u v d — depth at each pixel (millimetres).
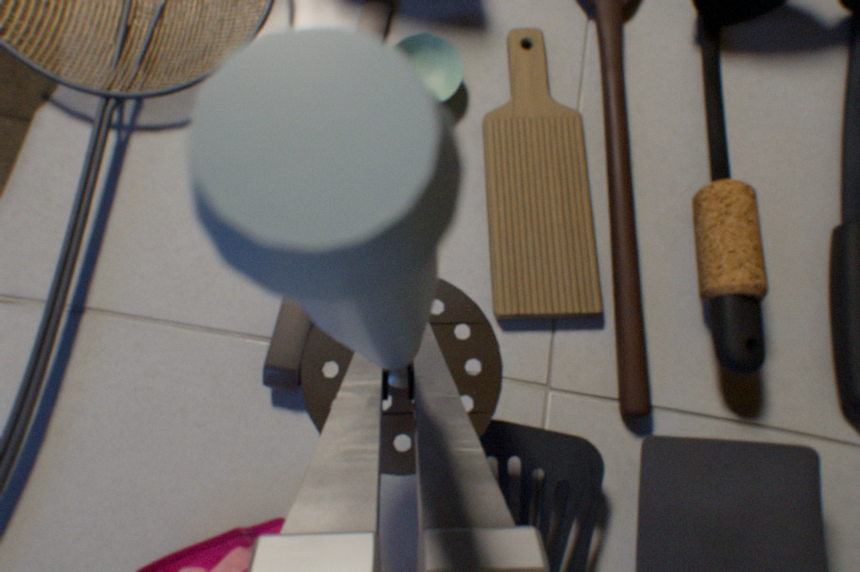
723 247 294
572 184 327
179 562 278
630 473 294
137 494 290
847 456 299
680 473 268
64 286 303
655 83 357
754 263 287
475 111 351
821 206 335
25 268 321
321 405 222
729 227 296
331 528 128
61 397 303
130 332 312
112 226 328
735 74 359
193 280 320
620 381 297
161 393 303
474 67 359
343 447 149
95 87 352
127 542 284
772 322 317
